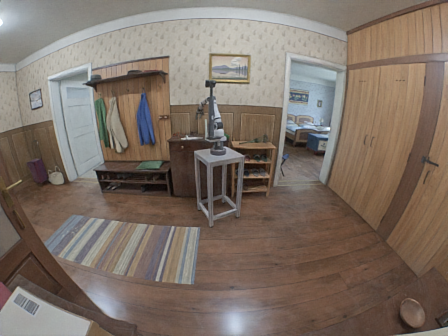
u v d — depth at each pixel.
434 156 0.789
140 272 1.143
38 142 2.175
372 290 0.842
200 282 1.128
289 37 1.780
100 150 2.309
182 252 1.406
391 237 1.214
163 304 0.916
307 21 1.665
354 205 1.925
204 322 0.819
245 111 2.193
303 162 3.775
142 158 2.396
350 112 1.990
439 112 0.692
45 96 1.860
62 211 1.697
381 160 1.477
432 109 0.761
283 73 1.988
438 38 0.482
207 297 1.006
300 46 1.826
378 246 1.260
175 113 2.172
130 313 0.798
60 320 0.177
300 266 1.237
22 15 0.614
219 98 2.115
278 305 0.923
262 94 2.104
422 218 0.871
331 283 1.018
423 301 0.211
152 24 1.657
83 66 1.764
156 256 1.330
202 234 1.655
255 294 1.027
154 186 2.483
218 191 2.237
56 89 1.936
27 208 1.553
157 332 0.711
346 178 2.141
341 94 2.097
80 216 1.678
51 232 1.306
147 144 2.313
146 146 2.324
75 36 1.554
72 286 0.768
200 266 1.278
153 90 2.017
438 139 0.737
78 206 1.866
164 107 2.118
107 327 0.282
